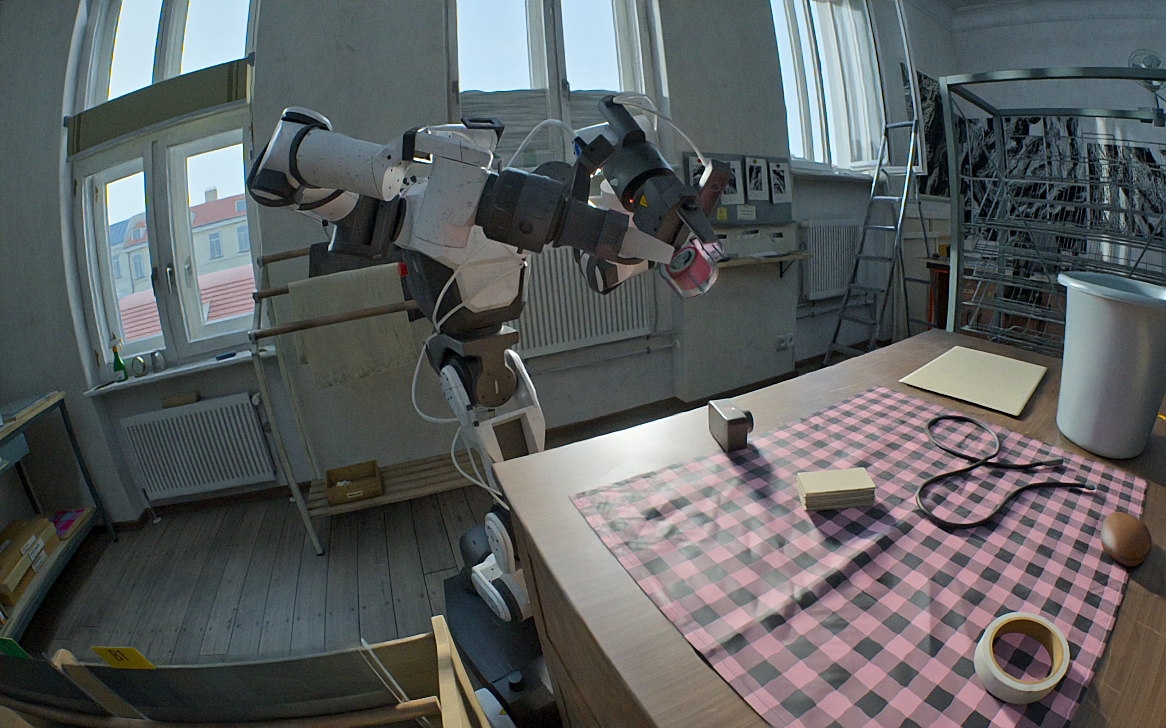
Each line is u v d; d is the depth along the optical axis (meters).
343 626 1.348
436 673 0.566
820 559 0.437
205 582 1.430
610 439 0.779
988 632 0.258
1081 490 0.396
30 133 0.974
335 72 1.799
